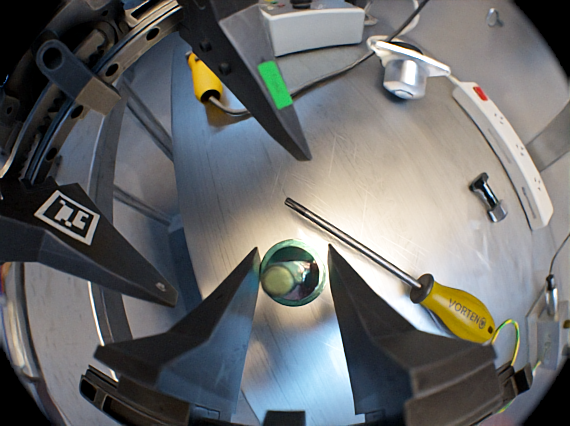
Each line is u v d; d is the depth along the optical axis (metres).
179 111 0.225
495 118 0.154
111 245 0.061
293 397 0.125
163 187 1.194
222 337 0.060
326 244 0.161
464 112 0.194
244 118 0.207
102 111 0.050
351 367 0.066
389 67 0.169
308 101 0.208
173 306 0.065
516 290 0.121
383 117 0.194
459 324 0.101
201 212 0.178
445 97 0.203
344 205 0.169
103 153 0.225
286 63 0.236
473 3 0.085
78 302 0.137
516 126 0.154
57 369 0.104
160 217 0.855
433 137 0.183
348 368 0.070
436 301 0.113
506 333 0.109
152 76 1.727
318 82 0.214
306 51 0.244
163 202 1.160
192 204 0.181
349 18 0.193
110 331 0.145
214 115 0.214
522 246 0.134
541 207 0.113
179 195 0.186
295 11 0.179
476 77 0.185
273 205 0.174
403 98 0.203
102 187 0.213
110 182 0.234
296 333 0.142
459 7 0.115
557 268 0.107
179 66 0.271
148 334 0.919
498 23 0.073
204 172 0.191
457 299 0.108
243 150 0.194
